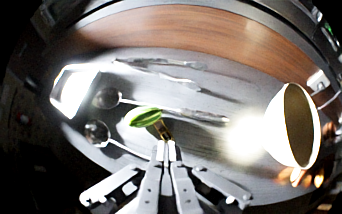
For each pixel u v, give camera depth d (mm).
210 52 269
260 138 202
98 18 180
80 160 1061
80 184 952
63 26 158
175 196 63
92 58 324
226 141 207
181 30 223
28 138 571
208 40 232
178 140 214
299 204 569
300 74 171
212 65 265
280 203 713
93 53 336
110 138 222
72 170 1012
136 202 54
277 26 107
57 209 272
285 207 657
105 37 265
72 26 177
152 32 243
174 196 63
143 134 221
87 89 227
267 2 72
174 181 71
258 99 230
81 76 292
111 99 249
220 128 216
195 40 244
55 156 1074
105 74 282
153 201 52
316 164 142
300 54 122
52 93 261
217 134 212
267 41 159
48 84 343
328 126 137
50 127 1172
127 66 260
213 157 200
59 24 135
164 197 62
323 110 185
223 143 206
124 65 261
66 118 248
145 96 247
